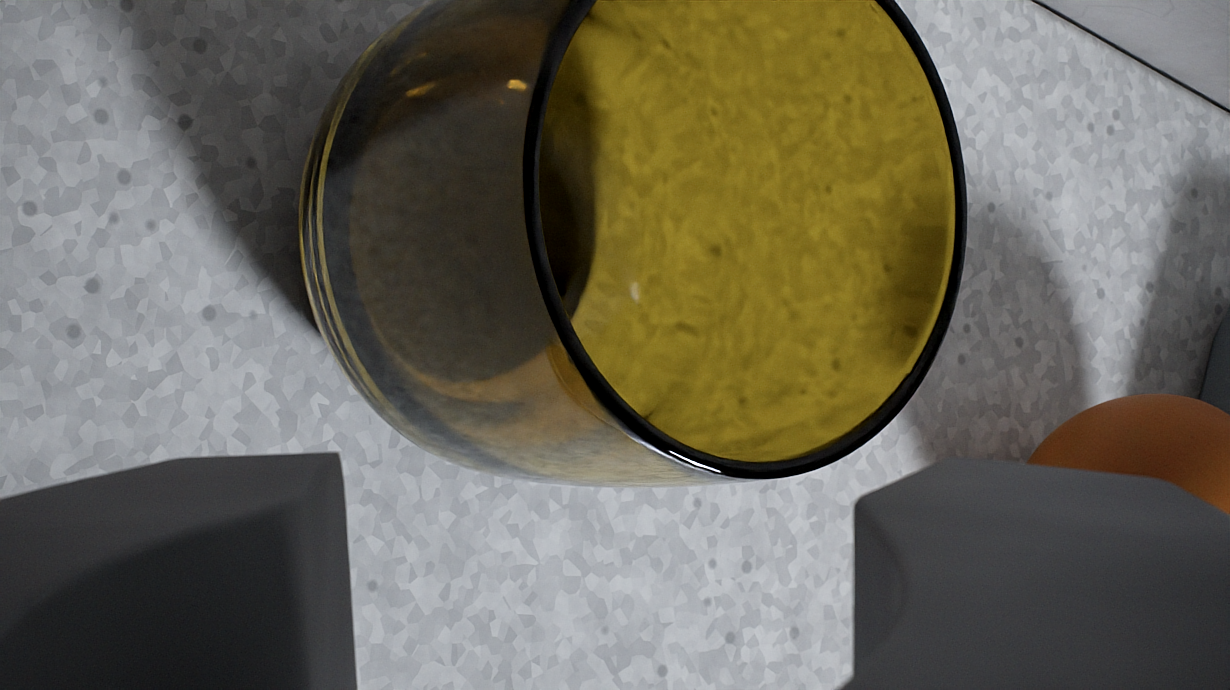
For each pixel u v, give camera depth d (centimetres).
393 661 36.9
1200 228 48.1
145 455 34.7
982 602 10.2
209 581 12.2
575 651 38.9
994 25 45.0
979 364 44.4
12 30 33.8
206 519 12.3
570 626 38.9
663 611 40.0
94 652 11.2
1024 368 45.1
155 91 35.0
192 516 12.4
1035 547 11.4
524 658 38.3
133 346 34.6
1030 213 45.4
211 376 35.3
